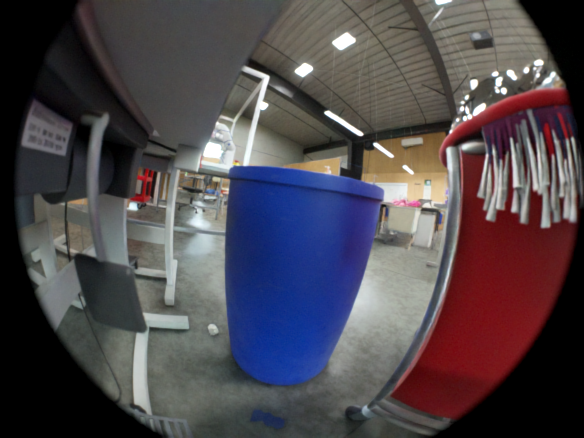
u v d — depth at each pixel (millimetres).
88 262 56
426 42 2340
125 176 226
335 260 296
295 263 285
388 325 592
